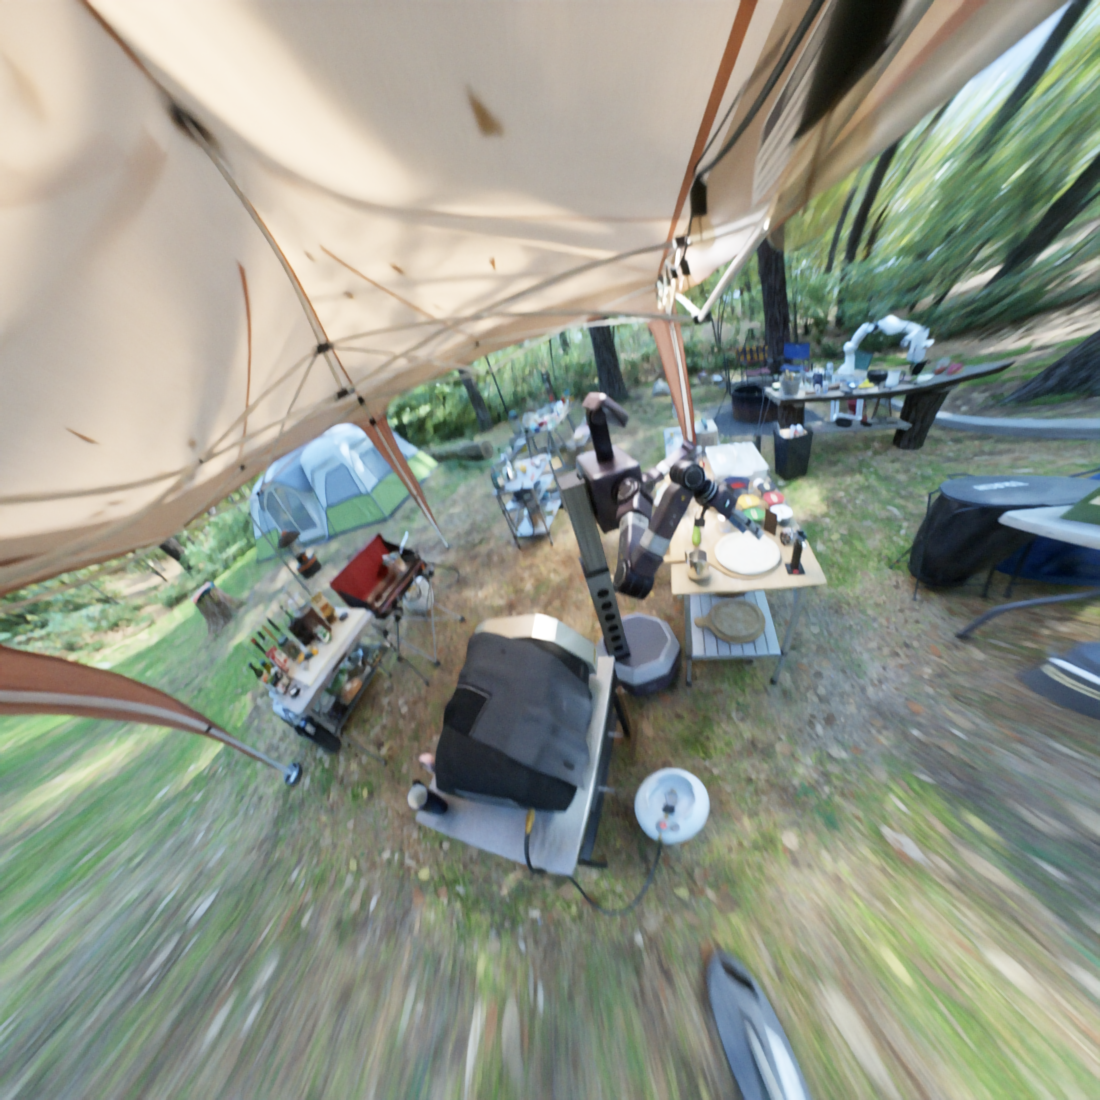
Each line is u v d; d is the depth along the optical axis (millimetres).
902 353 5519
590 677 1222
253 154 741
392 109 323
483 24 245
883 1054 669
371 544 2407
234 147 782
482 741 780
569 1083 727
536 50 254
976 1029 676
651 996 764
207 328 961
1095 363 2440
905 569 1670
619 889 1017
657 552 780
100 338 819
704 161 406
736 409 4521
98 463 977
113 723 3293
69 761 2892
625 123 318
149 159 744
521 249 1369
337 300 1384
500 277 1549
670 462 1584
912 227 7863
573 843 761
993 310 4972
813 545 2208
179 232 809
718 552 1301
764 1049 673
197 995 1116
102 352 834
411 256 1233
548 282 840
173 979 1182
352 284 1309
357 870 1265
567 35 247
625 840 1202
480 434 9818
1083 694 955
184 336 924
